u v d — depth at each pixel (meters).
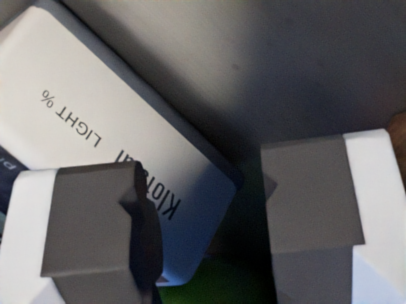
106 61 0.249
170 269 0.251
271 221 0.073
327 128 0.240
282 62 0.223
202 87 0.253
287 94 0.235
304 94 0.231
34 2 0.239
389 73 0.206
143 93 0.255
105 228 0.076
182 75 0.253
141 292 0.077
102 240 0.075
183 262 0.254
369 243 0.069
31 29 0.234
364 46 0.202
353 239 0.070
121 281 0.074
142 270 0.079
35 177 0.083
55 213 0.078
